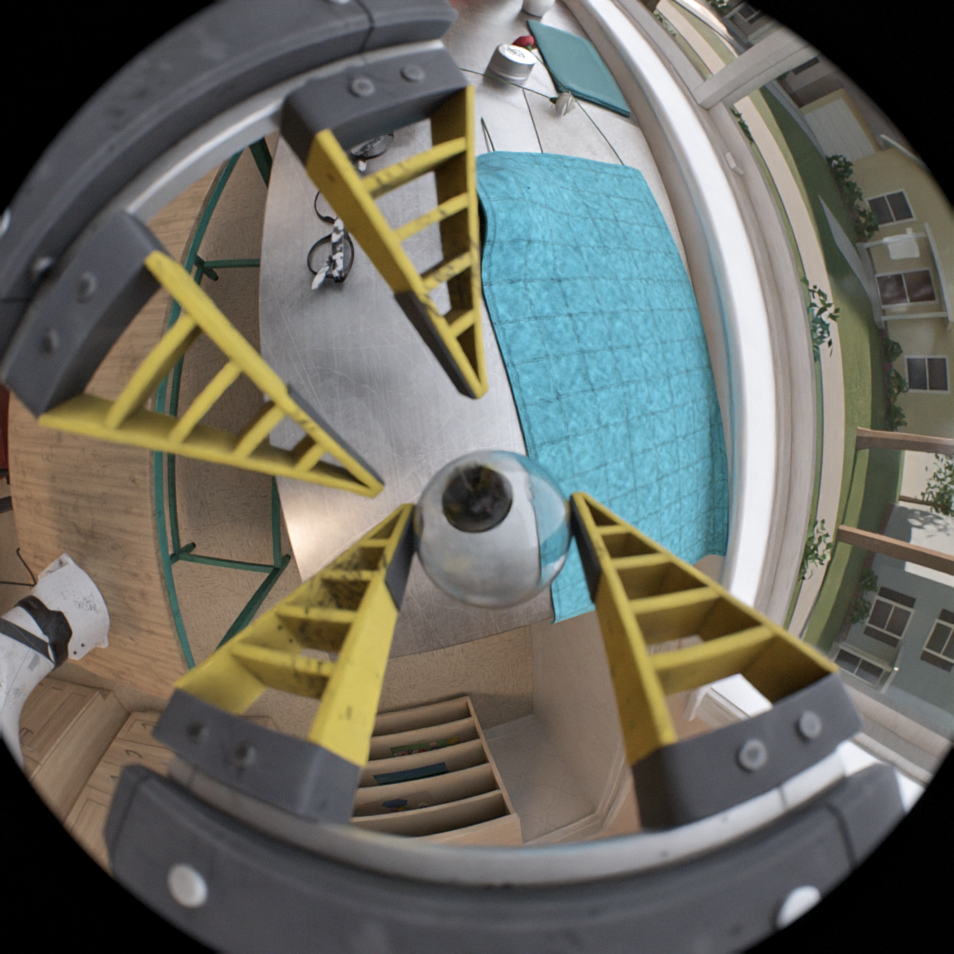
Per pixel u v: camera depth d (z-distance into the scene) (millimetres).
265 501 1003
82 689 613
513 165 237
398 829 697
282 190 208
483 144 254
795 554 384
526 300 295
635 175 303
